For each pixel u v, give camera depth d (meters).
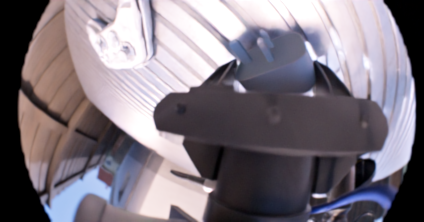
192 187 1.038
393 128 0.074
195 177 0.089
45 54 0.149
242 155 0.058
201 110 0.054
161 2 0.105
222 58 0.144
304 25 0.083
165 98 0.065
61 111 0.480
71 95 0.557
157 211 0.779
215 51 0.140
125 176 2.255
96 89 0.408
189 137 0.050
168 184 0.921
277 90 0.090
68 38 0.195
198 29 0.124
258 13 0.092
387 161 0.124
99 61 0.233
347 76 0.102
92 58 0.234
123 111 0.443
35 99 0.155
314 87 0.088
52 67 0.239
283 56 0.080
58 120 0.454
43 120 0.245
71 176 0.919
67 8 0.094
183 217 0.052
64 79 0.400
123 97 0.335
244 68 0.105
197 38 0.133
